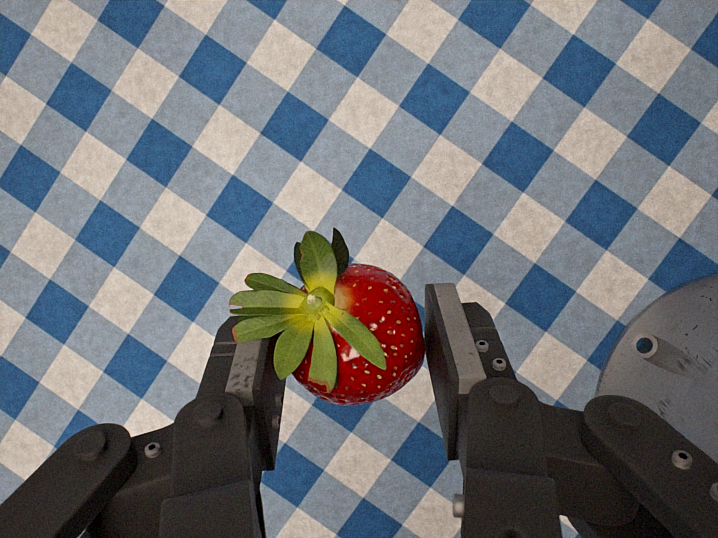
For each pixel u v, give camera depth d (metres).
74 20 0.321
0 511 0.083
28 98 0.326
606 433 0.090
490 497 0.075
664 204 0.311
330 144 0.319
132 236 0.329
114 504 0.092
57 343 0.336
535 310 0.319
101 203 0.328
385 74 0.314
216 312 0.329
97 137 0.326
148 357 0.333
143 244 0.329
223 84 0.319
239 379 0.108
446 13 0.310
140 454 0.098
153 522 0.097
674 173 0.309
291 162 0.320
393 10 0.311
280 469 0.334
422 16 0.311
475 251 0.318
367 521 0.333
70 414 0.339
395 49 0.313
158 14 0.319
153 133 0.324
